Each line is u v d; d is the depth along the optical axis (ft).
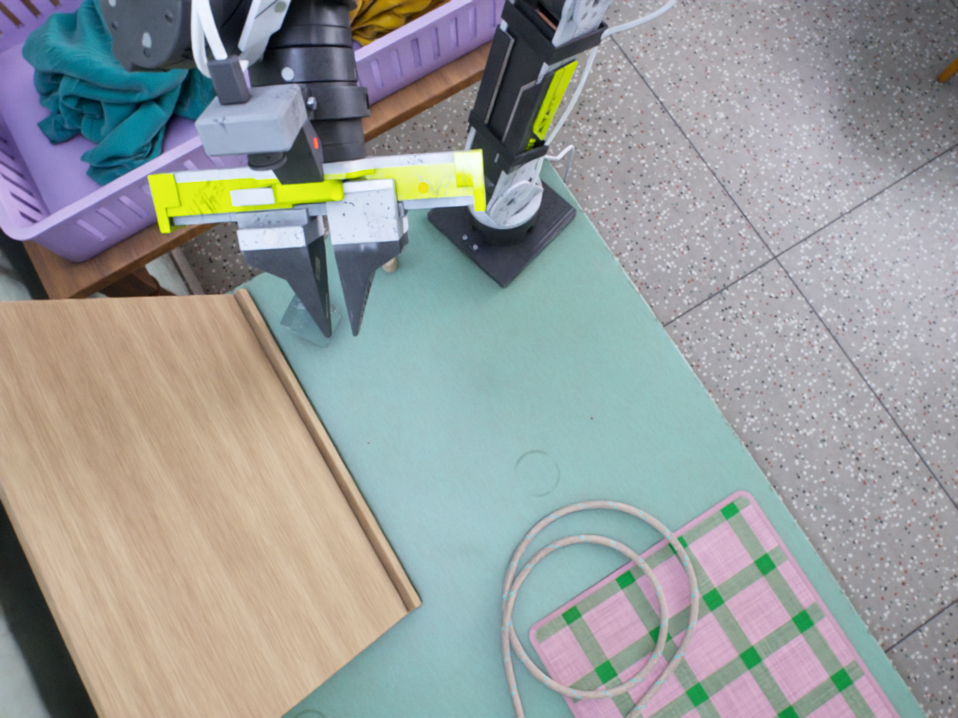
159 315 2.341
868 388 5.184
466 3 2.497
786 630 2.475
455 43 2.832
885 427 5.121
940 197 5.516
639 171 5.568
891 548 4.935
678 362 2.697
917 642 4.797
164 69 0.988
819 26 5.855
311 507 2.373
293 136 0.884
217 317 2.554
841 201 5.509
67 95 2.503
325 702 2.437
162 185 1.177
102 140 2.585
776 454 5.081
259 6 0.904
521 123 1.940
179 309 2.429
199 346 2.401
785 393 5.178
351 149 1.134
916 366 5.220
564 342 2.715
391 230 1.163
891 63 5.778
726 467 2.610
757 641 2.467
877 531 4.960
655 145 5.617
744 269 5.388
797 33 5.840
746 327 5.288
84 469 1.826
